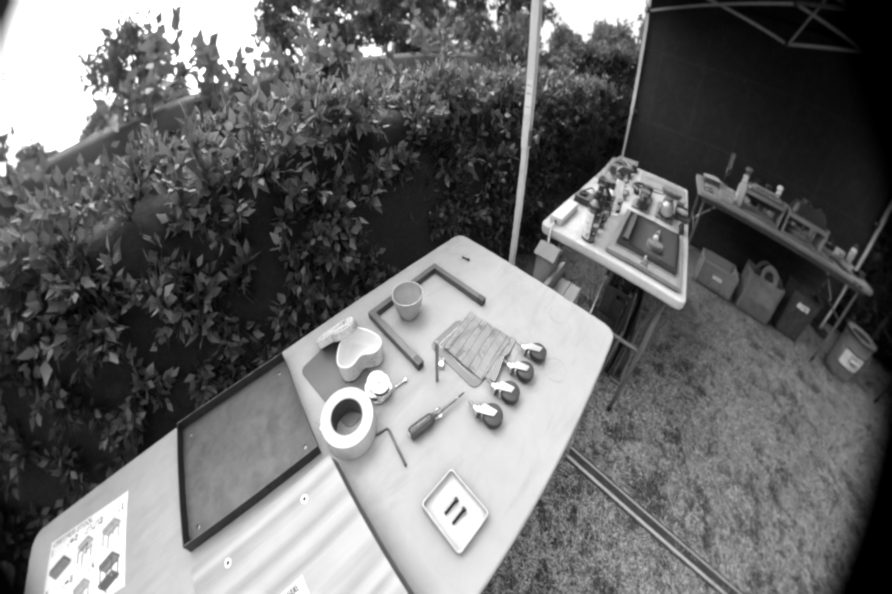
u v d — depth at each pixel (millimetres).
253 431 585
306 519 415
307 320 1040
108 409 566
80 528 336
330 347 777
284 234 846
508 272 1005
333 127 938
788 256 1642
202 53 3204
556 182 2298
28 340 316
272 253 880
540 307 867
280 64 4116
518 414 616
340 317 868
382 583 354
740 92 1632
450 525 460
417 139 1107
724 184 1814
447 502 490
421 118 979
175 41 3216
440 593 384
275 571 351
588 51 2837
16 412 331
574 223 1277
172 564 358
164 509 427
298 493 446
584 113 2182
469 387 677
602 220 1218
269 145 624
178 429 545
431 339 794
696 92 1982
